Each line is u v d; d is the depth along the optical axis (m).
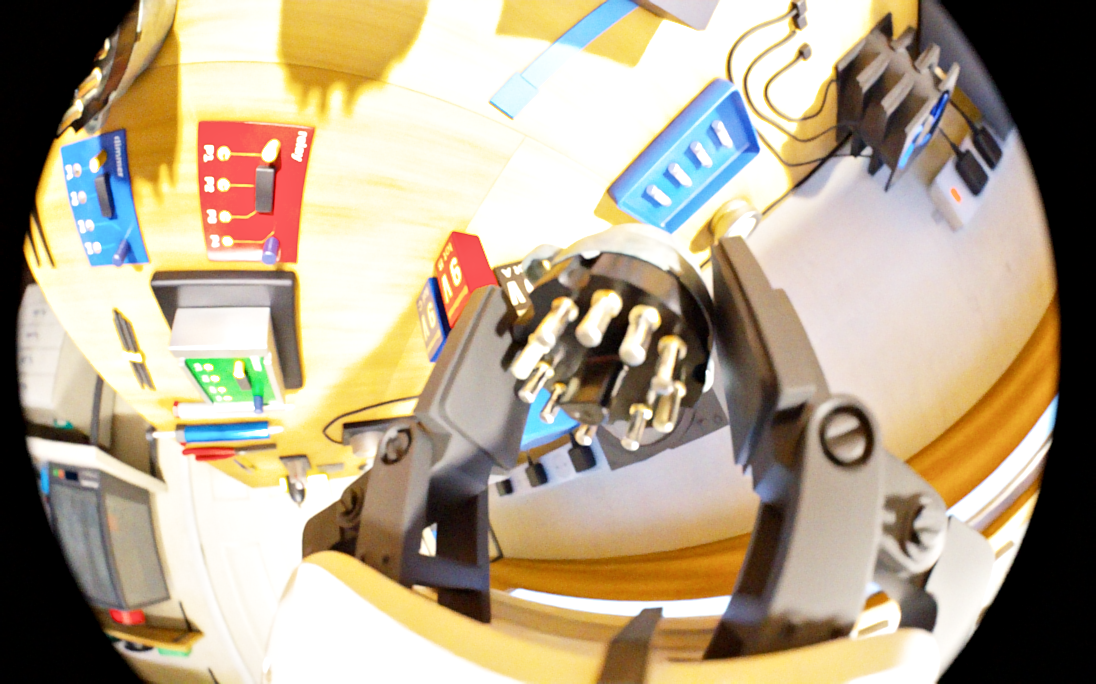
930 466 0.087
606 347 0.063
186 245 0.066
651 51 0.085
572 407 0.060
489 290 0.075
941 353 0.105
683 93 0.108
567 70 0.089
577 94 0.100
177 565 0.317
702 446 0.330
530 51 0.078
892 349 0.158
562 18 0.067
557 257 0.070
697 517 0.324
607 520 0.435
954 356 0.089
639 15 0.068
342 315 0.163
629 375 0.065
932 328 0.115
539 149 0.121
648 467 0.386
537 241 0.180
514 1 0.058
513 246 0.176
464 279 0.134
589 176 0.146
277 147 0.063
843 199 0.187
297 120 0.063
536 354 0.068
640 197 0.172
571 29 0.071
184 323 0.076
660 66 0.093
